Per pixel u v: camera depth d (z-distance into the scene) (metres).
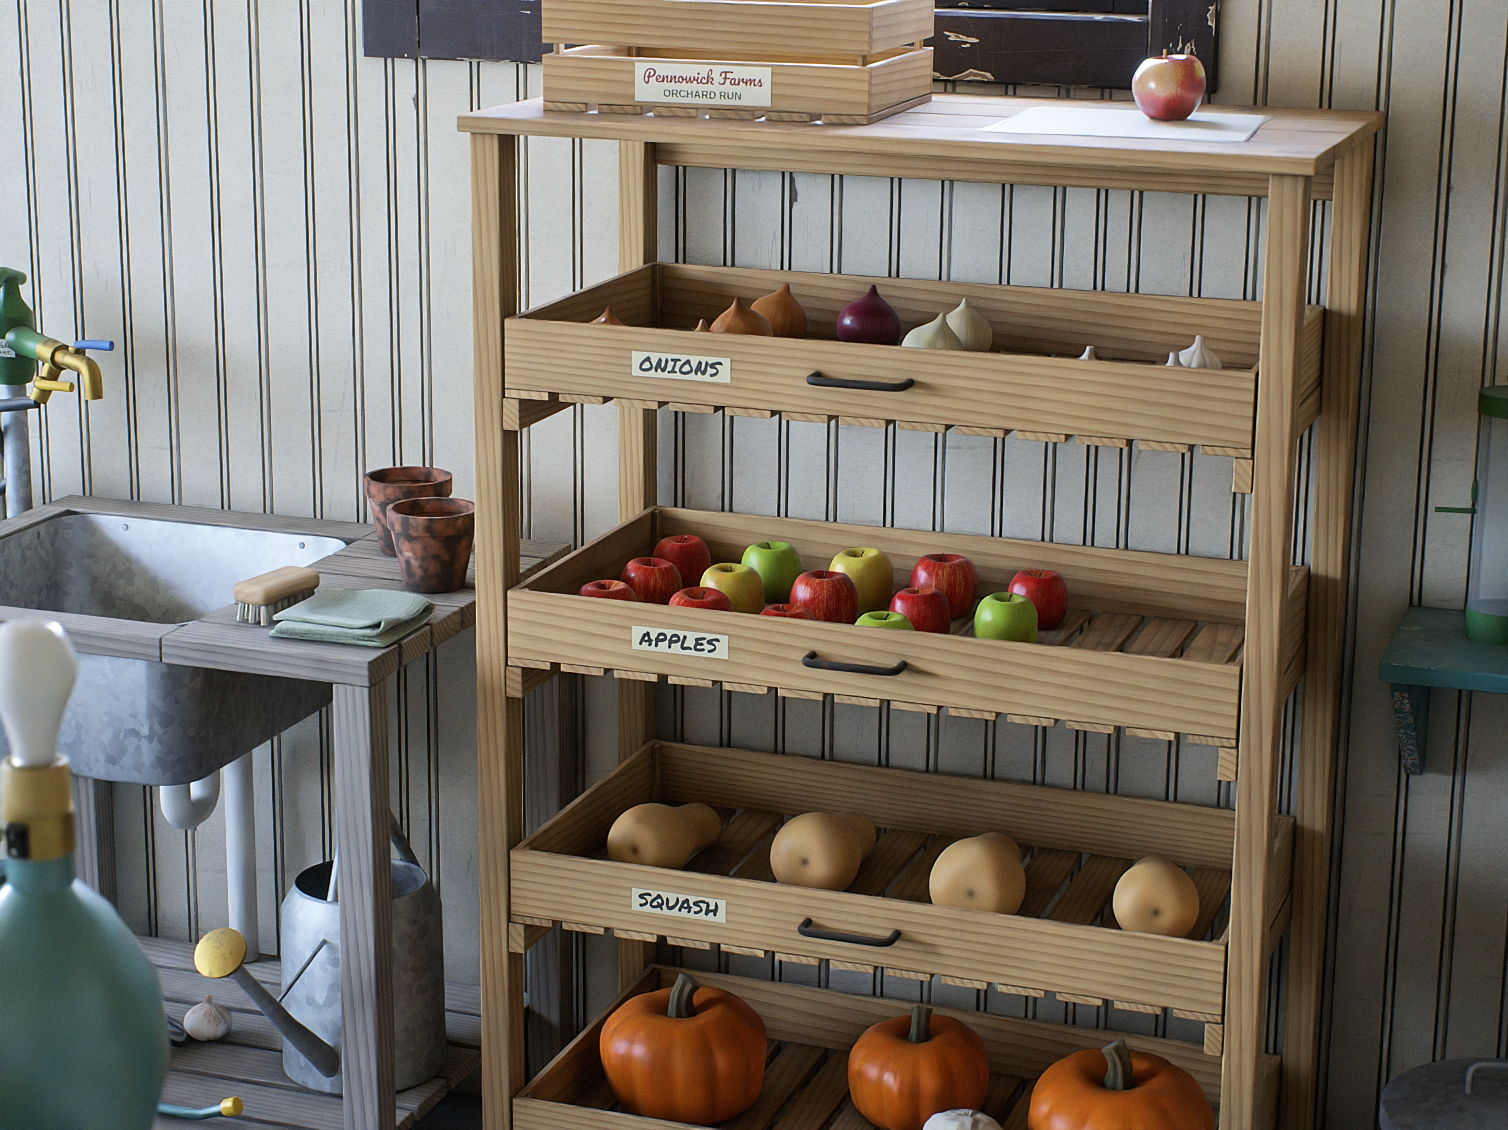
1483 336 3.310
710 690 3.728
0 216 3.911
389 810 3.293
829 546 3.570
